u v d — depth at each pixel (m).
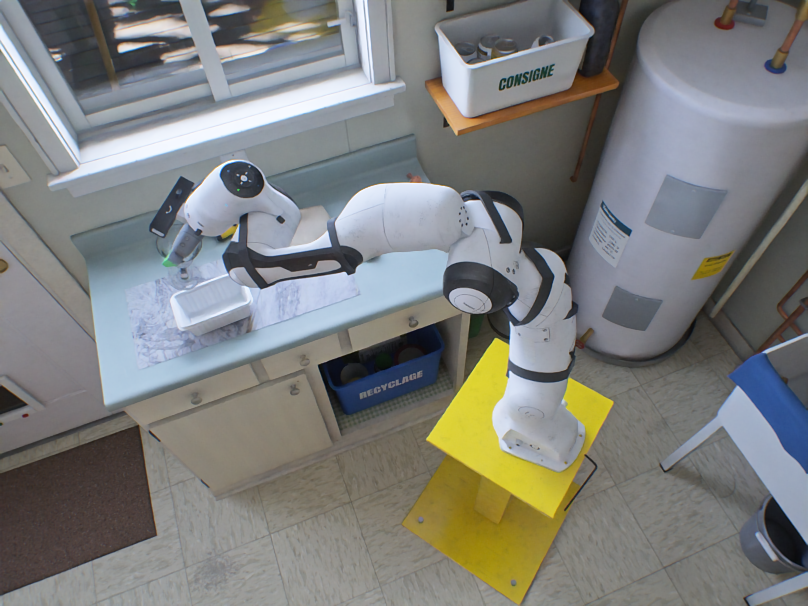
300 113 1.546
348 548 2.113
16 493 2.246
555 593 2.015
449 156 1.941
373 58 1.528
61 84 1.414
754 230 1.854
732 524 2.115
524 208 2.326
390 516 2.167
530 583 2.023
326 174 1.779
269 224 1.040
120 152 1.489
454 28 1.538
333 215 1.752
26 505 2.221
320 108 1.555
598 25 1.514
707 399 2.369
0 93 1.252
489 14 1.545
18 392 2.053
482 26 1.564
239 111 1.556
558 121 2.002
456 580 2.047
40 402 2.158
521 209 1.001
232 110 1.559
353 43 1.580
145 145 1.500
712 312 2.180
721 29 1.596
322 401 1.944
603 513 2.150
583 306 2.351
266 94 1.589
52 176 1.451
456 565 2.072
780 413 1.474
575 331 1.211
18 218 1.509
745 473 2.209
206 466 1.961
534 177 2.194
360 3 1.434
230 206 1.006
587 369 2.455
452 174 2.015
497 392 1.533
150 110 1.551
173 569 2.092
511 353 1.146
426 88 1.668
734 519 2.124
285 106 1.563
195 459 1.892
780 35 1.576
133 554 2.123
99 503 2.217
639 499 2.172
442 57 1.555
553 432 1.377
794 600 1.979
